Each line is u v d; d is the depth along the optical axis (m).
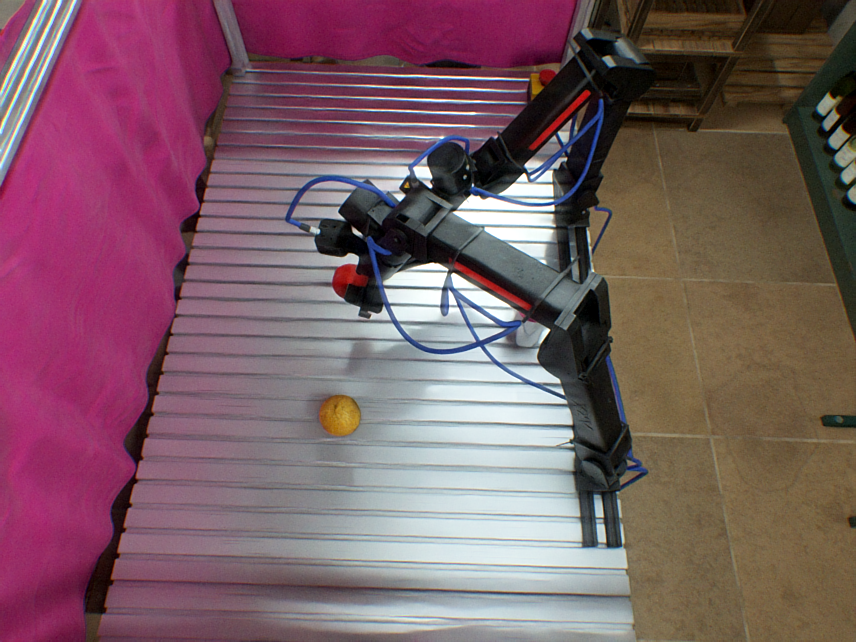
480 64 1.467
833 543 1.784
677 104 2.448
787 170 2.432
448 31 1.405
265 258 1.210
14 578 0.758
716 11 2.212
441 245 0.708
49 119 0.781
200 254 1.212
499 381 1.100
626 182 2.389
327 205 1.280
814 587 1.729
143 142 1.050
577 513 0.996
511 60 1.451
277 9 1.351
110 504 0.984
